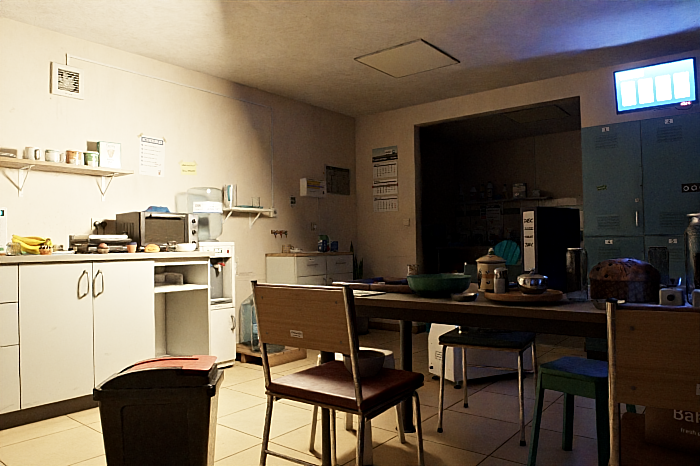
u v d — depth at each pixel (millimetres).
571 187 6650
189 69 4127
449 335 2522
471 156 7538
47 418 2742
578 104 5345
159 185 3899
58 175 3320
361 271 5424
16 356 2576
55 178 3305
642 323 944
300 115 5133
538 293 1567
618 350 974
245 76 4335
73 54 3405
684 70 3486
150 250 3230
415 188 5344
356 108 5435
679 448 1066
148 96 3839
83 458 2229
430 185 7141
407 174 5393
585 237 3855
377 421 2691
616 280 1593
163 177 3927
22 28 3154
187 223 3570
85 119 3465
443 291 1805
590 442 2332
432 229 6756
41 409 2720
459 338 2472
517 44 3695
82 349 2842
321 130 5377
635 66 4043
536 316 1482
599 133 3793
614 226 3726
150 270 3183
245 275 4539
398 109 5466
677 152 3473
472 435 2465
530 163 6990
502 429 2534
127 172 3441
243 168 4548
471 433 2491
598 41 3633
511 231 7147
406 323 2554
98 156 3442
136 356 3094
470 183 7547
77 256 2810
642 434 1174
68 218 3365
